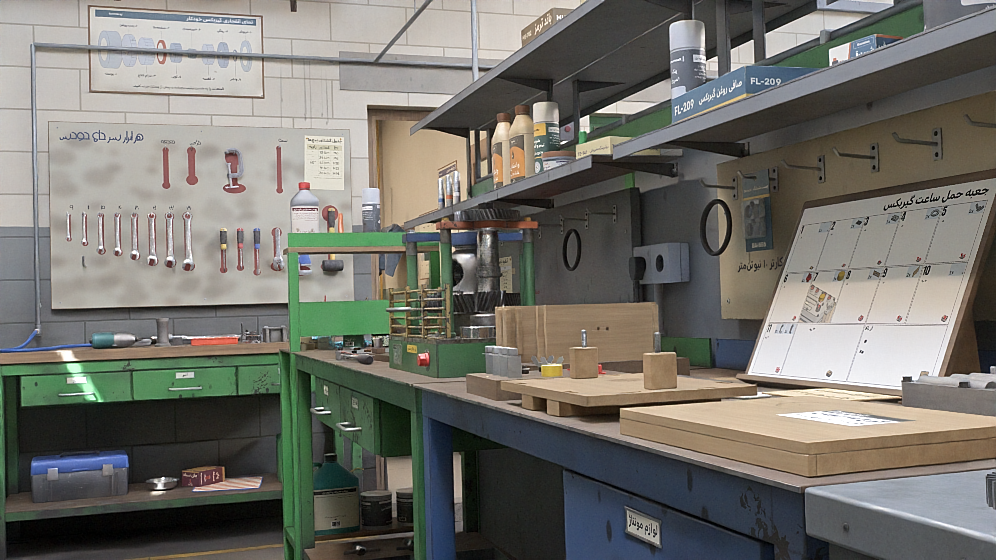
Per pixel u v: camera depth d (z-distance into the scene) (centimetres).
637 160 219.4
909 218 146.4
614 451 110.5
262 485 480.2
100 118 498.2
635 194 242.5
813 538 78.5
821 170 172.8
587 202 265.7
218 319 512.7
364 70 539.3
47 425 486.4
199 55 513.2
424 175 836.8
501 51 564.8
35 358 435.4
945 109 145.9
